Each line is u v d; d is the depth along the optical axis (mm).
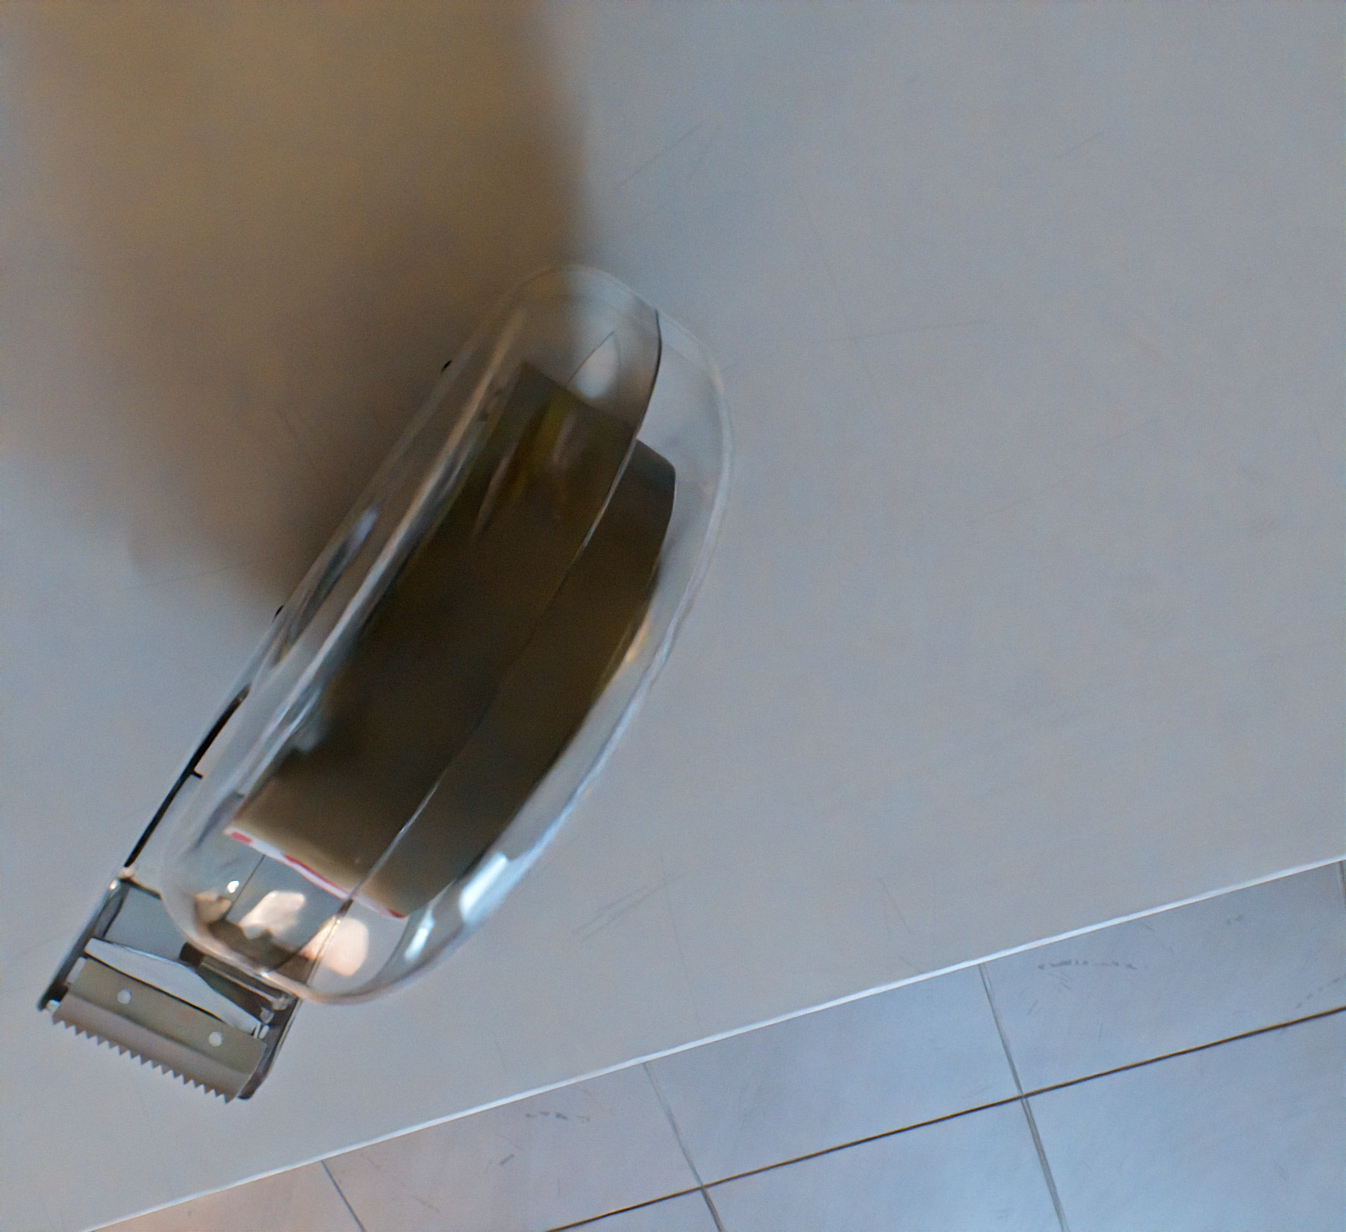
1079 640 192
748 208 165
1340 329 175
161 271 165
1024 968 1188
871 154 163
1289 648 194
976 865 207
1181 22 159
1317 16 160
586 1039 218
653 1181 1270
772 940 211
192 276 166
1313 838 208
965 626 190
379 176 162
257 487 177
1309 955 1196
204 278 166
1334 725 200
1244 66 162
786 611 188
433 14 155
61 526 178
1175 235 169
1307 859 209
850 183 165
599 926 209
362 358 171
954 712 196
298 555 181
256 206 163
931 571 186
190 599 183
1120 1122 1267
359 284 167
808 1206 1293
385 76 157
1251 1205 1317
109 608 183
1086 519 184
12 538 178
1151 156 165
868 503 182
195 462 175
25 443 173
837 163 164
